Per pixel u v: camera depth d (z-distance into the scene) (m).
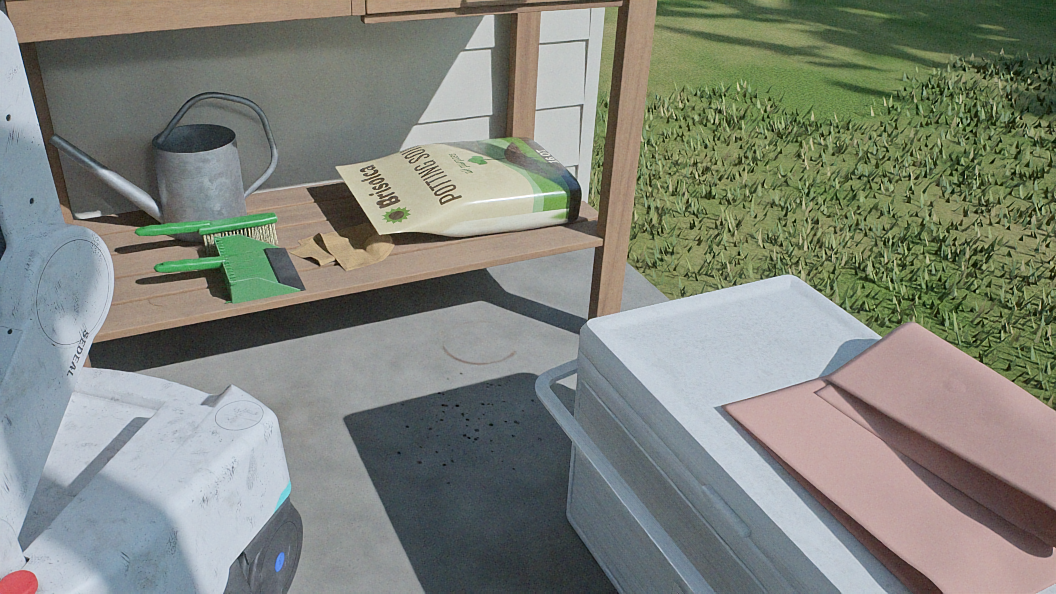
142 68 1.868
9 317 0.955
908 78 4.155
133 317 1.601
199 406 1.220
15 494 0.972
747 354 1.325
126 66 1.852
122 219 1.932
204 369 1.920
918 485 1.081
